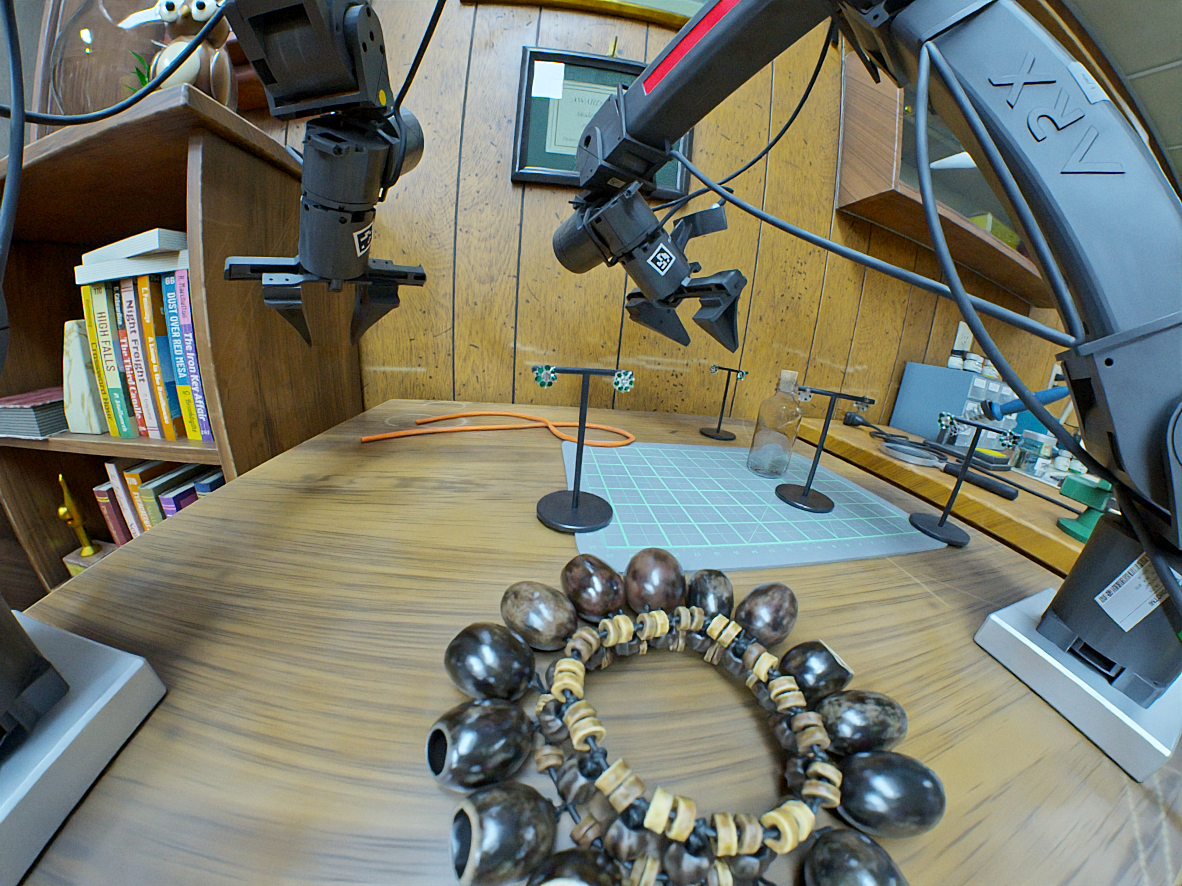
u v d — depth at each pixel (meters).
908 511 0.252
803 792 0.056
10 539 0.248
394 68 0.365
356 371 0.497
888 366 0.613
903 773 0.055
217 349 0.235
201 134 0.166
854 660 0.113
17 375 0.244
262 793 0.056
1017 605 0.109
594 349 0.551
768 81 0.414
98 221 0.254
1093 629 0.069
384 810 0.061
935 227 0.091
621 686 0.106
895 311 0.573
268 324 0.296
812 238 0.142
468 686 0.088
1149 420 0.053
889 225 0.490
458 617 0.129
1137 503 0.066
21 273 0.224
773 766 0.078
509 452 0.320
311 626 0.111
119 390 0.239
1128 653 0.055
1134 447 0.057
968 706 0.084
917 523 0.216
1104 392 0.065
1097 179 0.053
